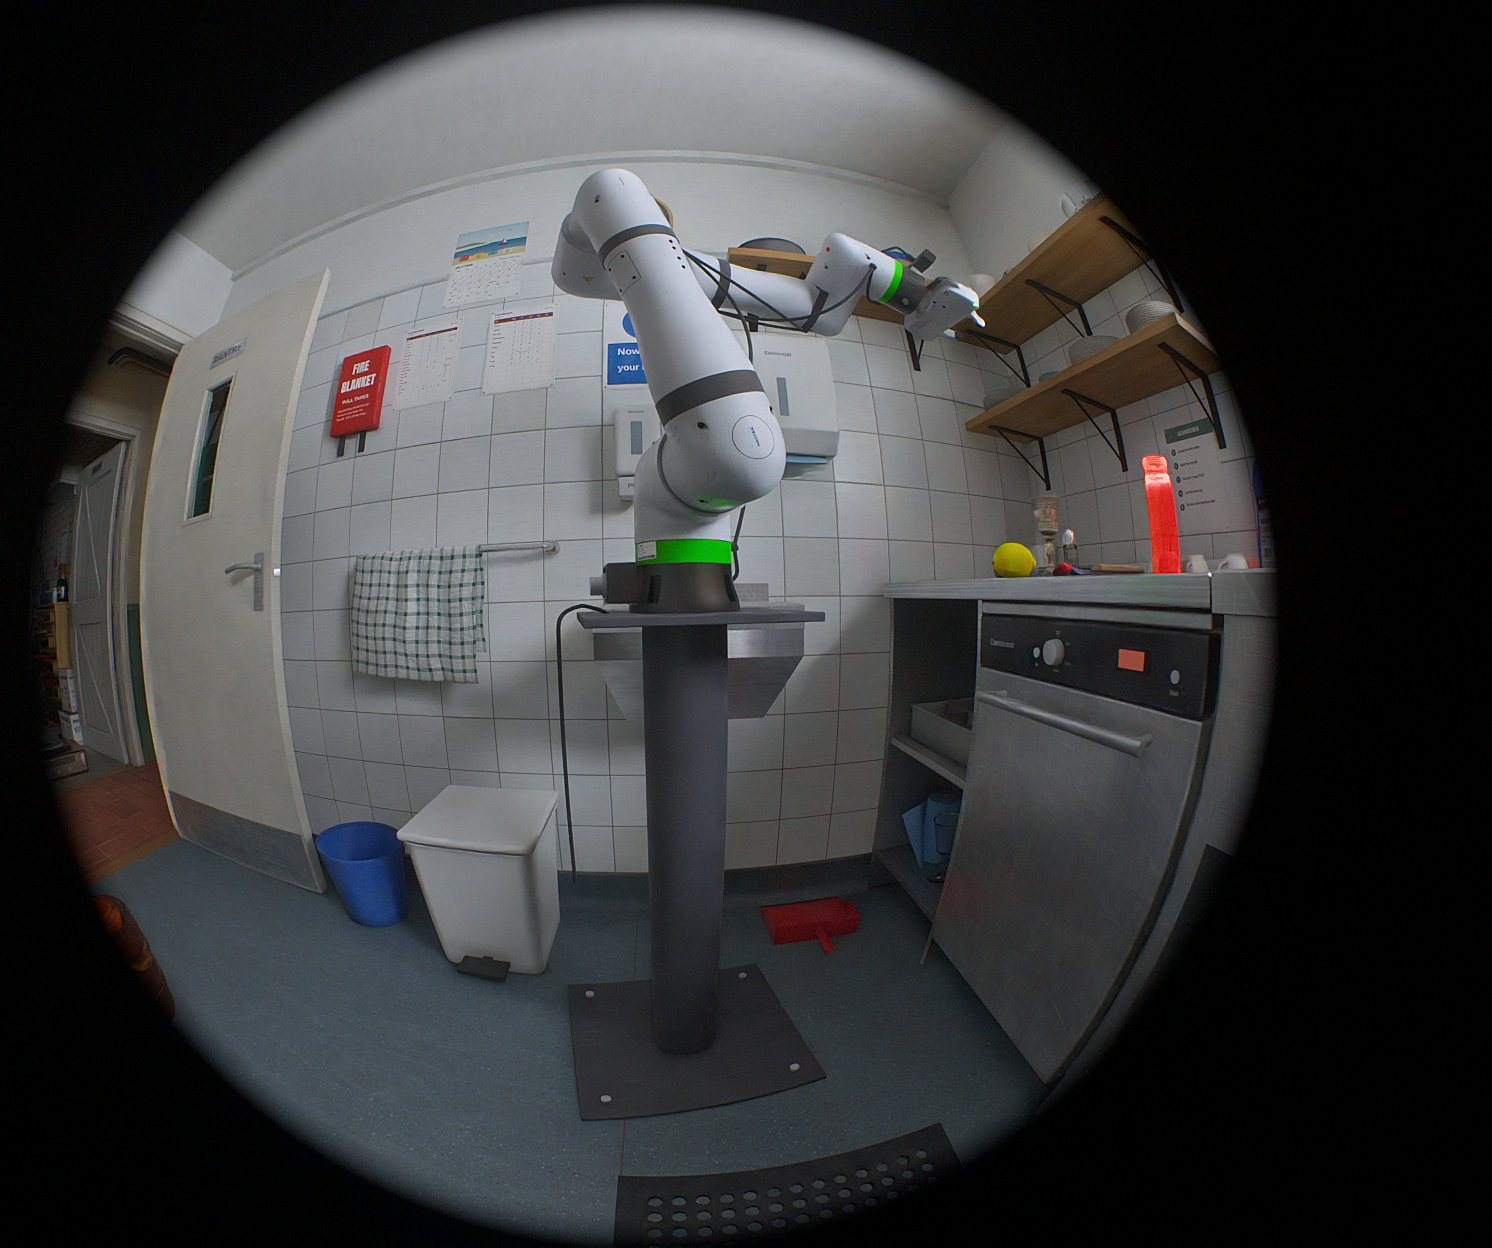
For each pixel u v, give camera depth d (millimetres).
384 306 1323
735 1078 666
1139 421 734
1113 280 614
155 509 1159
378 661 1303
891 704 1359
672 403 538
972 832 851
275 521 1172
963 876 850
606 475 1353
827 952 1035
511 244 1306
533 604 1372
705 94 909
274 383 1137
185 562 1169
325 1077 498
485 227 1304
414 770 1400
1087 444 990
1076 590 565
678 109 998
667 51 694
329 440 1349
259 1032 534
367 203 1241
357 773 1404
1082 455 1024
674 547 701
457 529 1363
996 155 794
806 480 1351
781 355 1201
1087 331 821
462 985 955
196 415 1140
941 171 1065
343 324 1325
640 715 1164
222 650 1182
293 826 1209
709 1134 521
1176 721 344
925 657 1351
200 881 1018
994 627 828
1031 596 691
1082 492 1061
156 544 1166
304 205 1077
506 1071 677
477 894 1017
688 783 723
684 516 677
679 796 726
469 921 1026
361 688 1389
